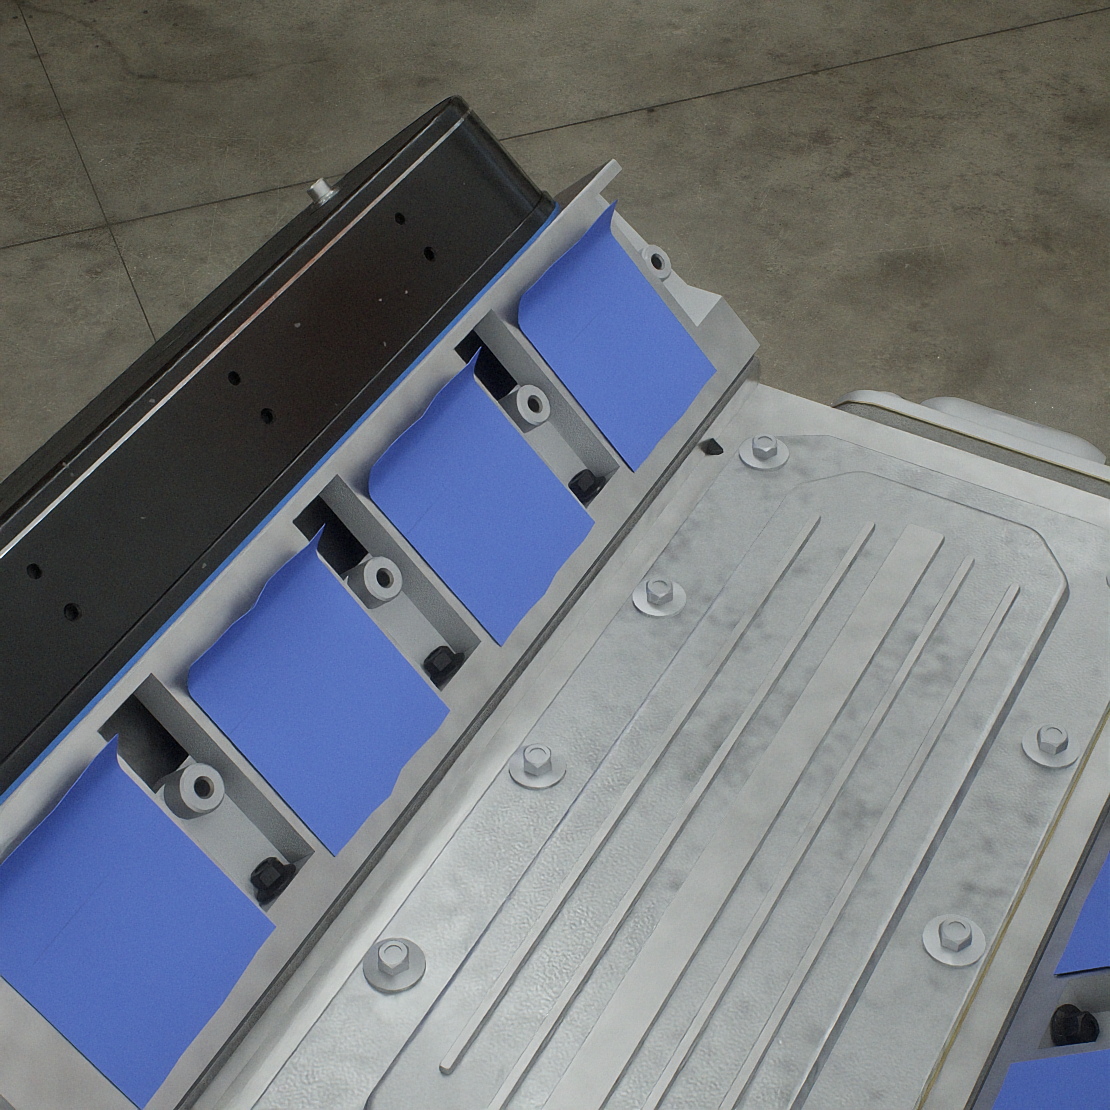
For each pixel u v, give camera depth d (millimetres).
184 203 2803
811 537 840
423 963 699
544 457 845
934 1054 675
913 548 831
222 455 737
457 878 727
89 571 692
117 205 2801
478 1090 659
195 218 2778
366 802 730
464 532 791
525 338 841
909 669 784
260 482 744
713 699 777
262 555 733
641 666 799
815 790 746
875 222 2763
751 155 2879
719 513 861
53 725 665
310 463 757
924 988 693
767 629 803
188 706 697
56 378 2537
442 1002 682
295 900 702
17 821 648
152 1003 659
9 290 2666
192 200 2808
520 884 717
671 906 706
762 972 690
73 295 2657
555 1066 665
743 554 843
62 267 2701
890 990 693
